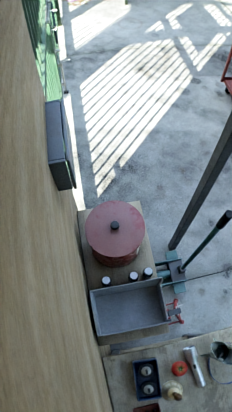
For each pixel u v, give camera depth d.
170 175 2.309
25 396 0.183
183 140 2.461
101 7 3.522
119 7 3.521
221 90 2.759
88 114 2.578
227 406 0.854
